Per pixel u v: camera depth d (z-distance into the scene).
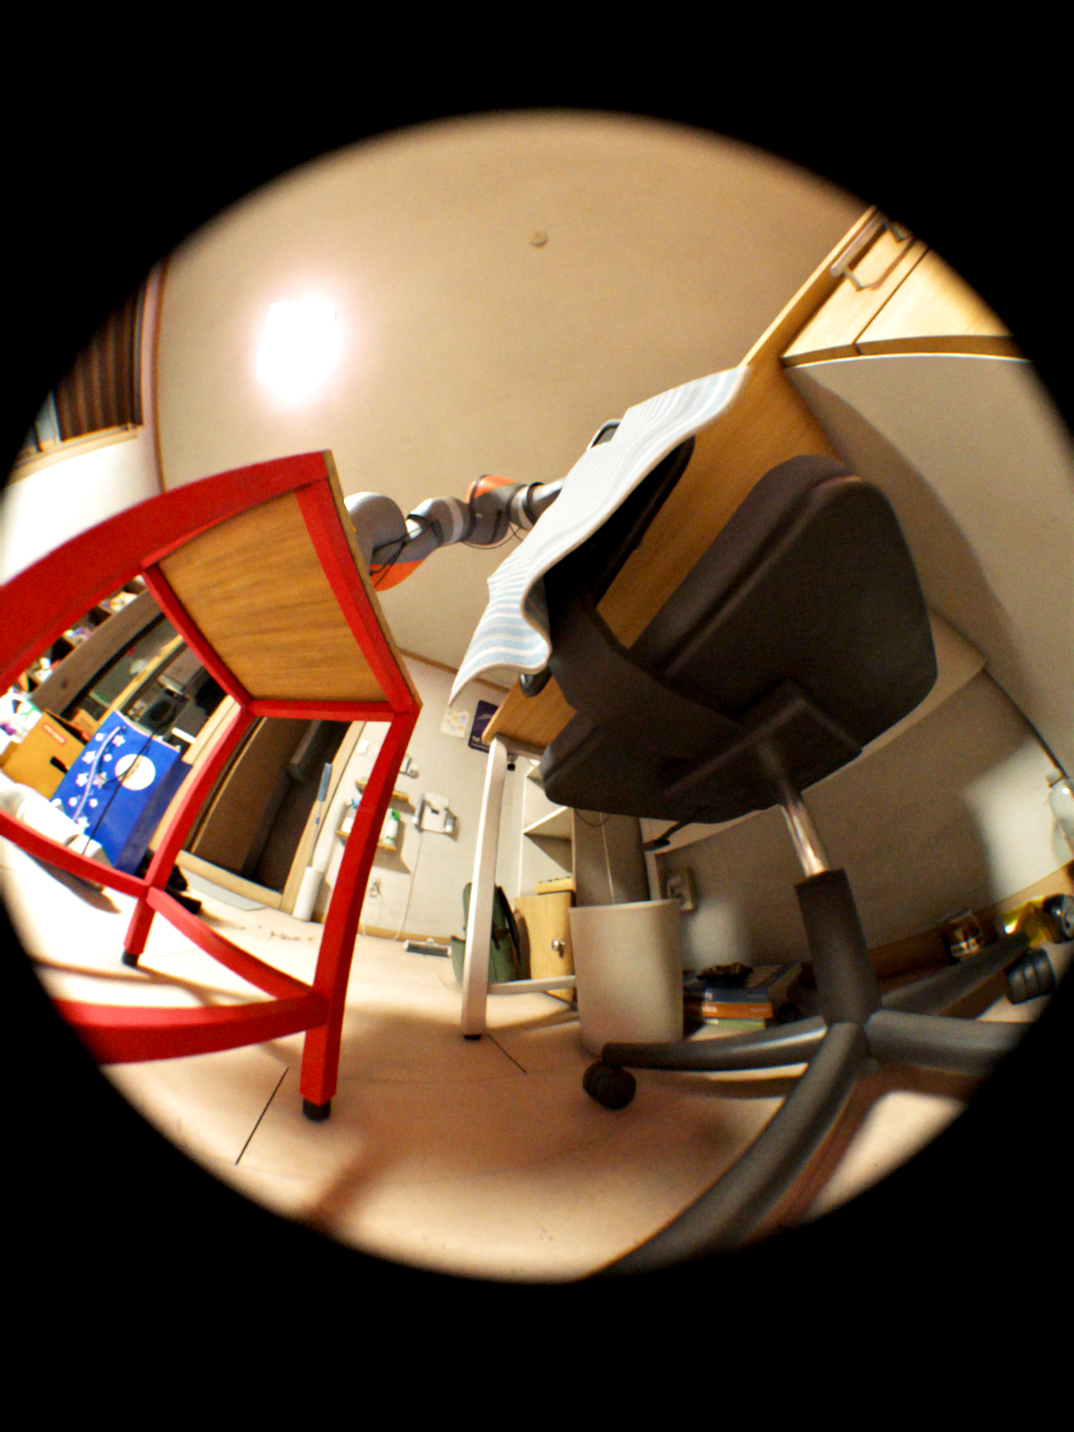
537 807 1.251
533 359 0.975
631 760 0.268
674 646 0.190
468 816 1.946
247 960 0.140
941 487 0.110
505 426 1.264
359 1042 0.205
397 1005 0.380
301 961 0.437
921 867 0.224
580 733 0.279
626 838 0.890
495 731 0.764
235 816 1.304
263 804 1.697
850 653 0.160
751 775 0.233
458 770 2.136
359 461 1.310
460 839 1.809
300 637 0.311
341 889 0.219
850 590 0.123
